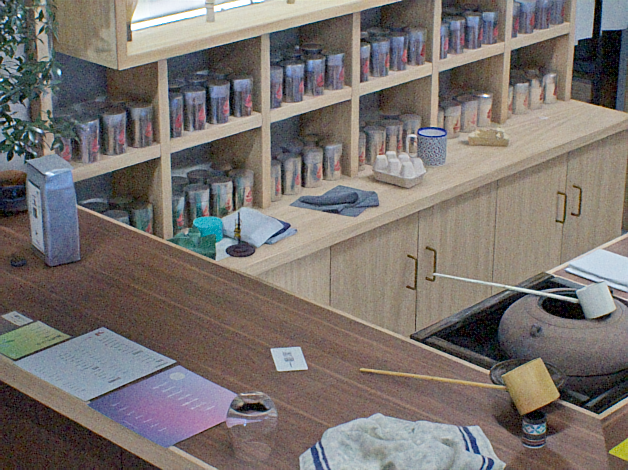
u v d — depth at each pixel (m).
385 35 4.379
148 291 3.033
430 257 4.328
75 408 2.620
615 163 4.939
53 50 3.238
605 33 5.936
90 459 2.947
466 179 4.339
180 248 3.243
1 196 3.392
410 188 4.266
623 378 2.767
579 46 5.916
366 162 4.449
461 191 4.324
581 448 2.462
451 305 4.470
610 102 6.028
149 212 3.825
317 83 4.141
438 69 4.505
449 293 4.446
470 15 4.598
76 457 2.982
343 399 2.614
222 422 2.536
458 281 4.463
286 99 4.096
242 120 3.958
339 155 4.304
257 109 4.013
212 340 2.827
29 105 3.488
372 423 2.408
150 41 3.678
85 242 3.272
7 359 2.748
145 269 3.137
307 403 2.600
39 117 3.245
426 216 4.261
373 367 2.728
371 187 4.271
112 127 3.654
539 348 2.732
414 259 4.229
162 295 3.015
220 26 3.819
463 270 4.467
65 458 3.012
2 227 3.350
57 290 3.035
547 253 4.782
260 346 2.805
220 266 3.153
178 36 3.724
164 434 2.495
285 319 2.914
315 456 2.372
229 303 2.982
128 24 3.657
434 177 4.352
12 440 3.142
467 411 2.577
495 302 2.979
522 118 4.880
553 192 4.712
